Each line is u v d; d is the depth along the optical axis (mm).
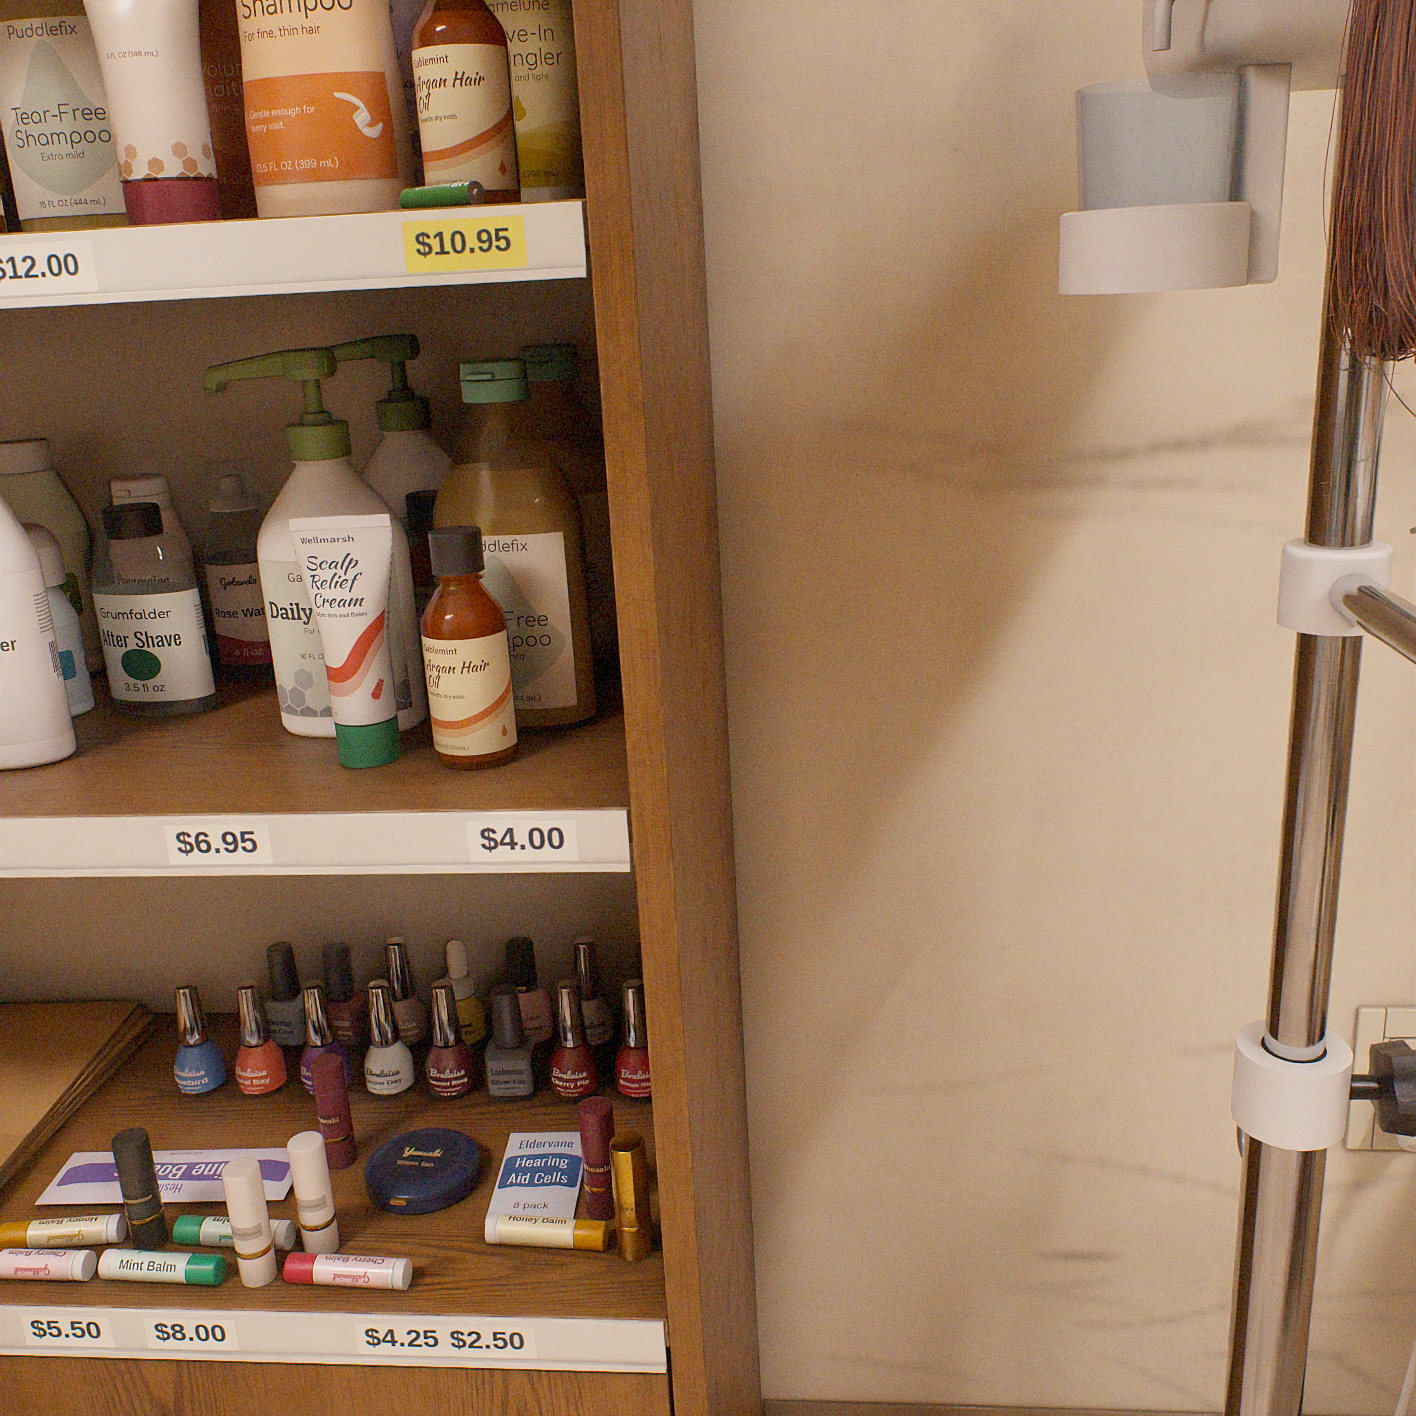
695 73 812
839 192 832
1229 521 870
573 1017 884
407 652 740
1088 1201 1030
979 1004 989
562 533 704
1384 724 901
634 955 985
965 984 985
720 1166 816
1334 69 517
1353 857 930
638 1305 716
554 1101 897
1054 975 976
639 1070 882
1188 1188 1019
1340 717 600
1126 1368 1073
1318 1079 640
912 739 933
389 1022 899
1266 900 945
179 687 790
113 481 854
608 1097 898
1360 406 560
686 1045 662
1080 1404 1087
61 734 725
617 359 562
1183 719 912
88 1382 754
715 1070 799
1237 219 492
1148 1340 1063
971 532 887
